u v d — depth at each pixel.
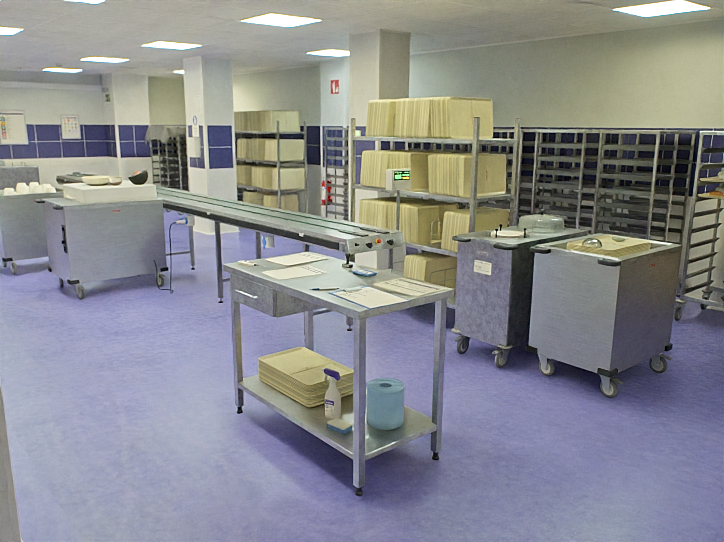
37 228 7.222
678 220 6.365
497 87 7.816
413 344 4.965
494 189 5.253
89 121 12.867
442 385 3.163
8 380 4.225
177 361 4.581
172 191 7.370
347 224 4.941
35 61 10.323
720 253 5.877
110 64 10.768
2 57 9.729
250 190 12.541
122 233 6.309
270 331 5.258
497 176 5.257
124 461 3.218
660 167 6.429
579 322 4.015
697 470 3.163
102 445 3.377
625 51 6.536
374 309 2.736
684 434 3.533
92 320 5.526
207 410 3.797
